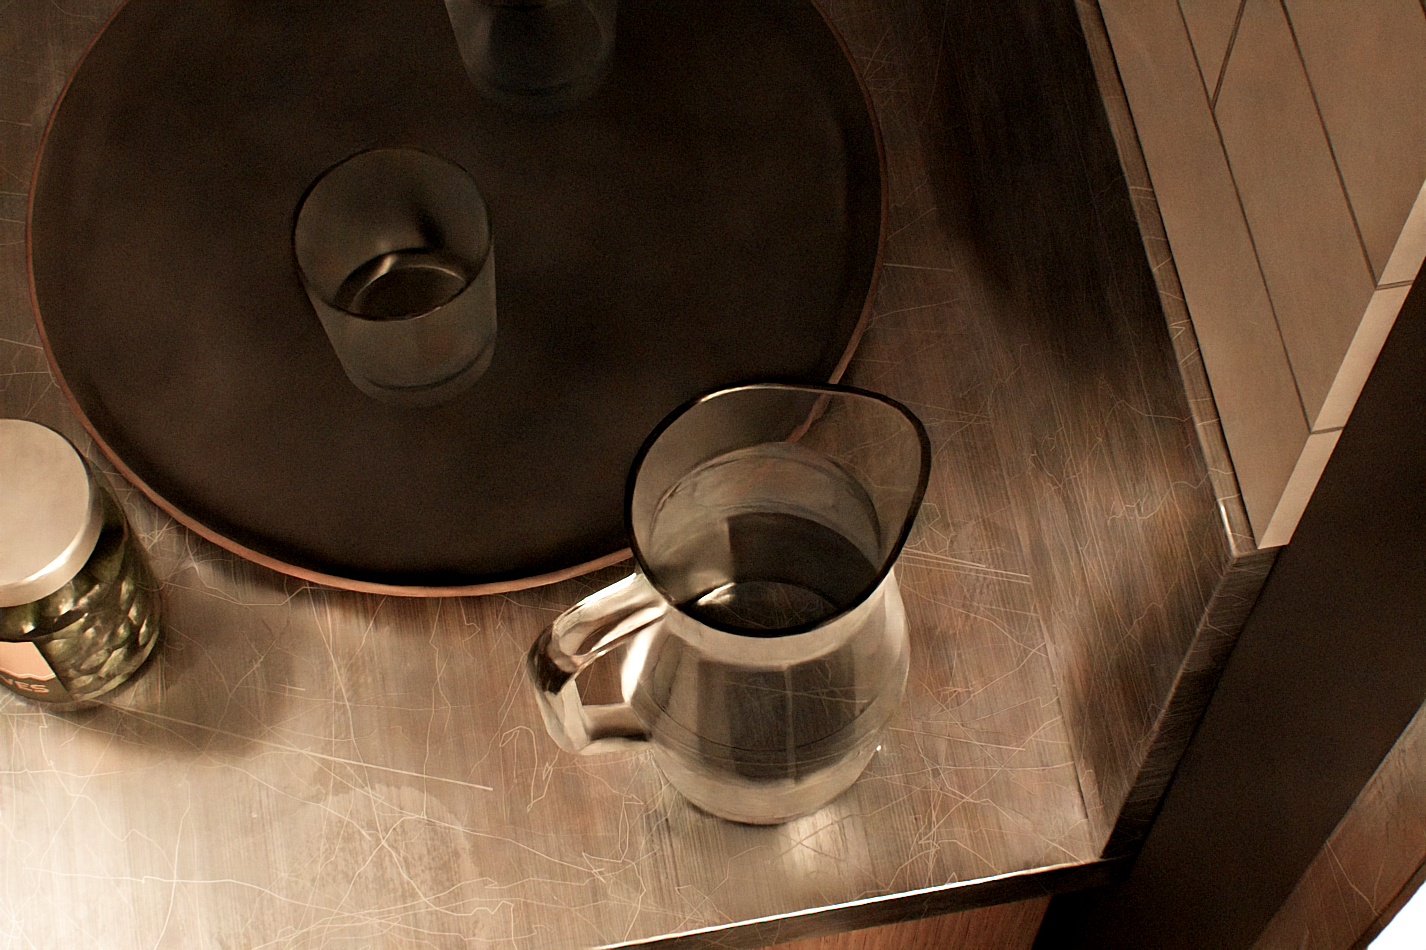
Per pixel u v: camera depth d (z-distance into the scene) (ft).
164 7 3.721
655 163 3.630
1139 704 2.827
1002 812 3.252
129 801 3.268
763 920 3.200
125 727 3.309
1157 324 2.462
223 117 3.669
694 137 3.647
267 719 3.312
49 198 3.572
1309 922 2.433
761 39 3.715
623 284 3.551
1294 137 2.015
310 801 3.266
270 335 3.523
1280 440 2.196
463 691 3.325
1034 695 3.316
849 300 3.508
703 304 3.536
